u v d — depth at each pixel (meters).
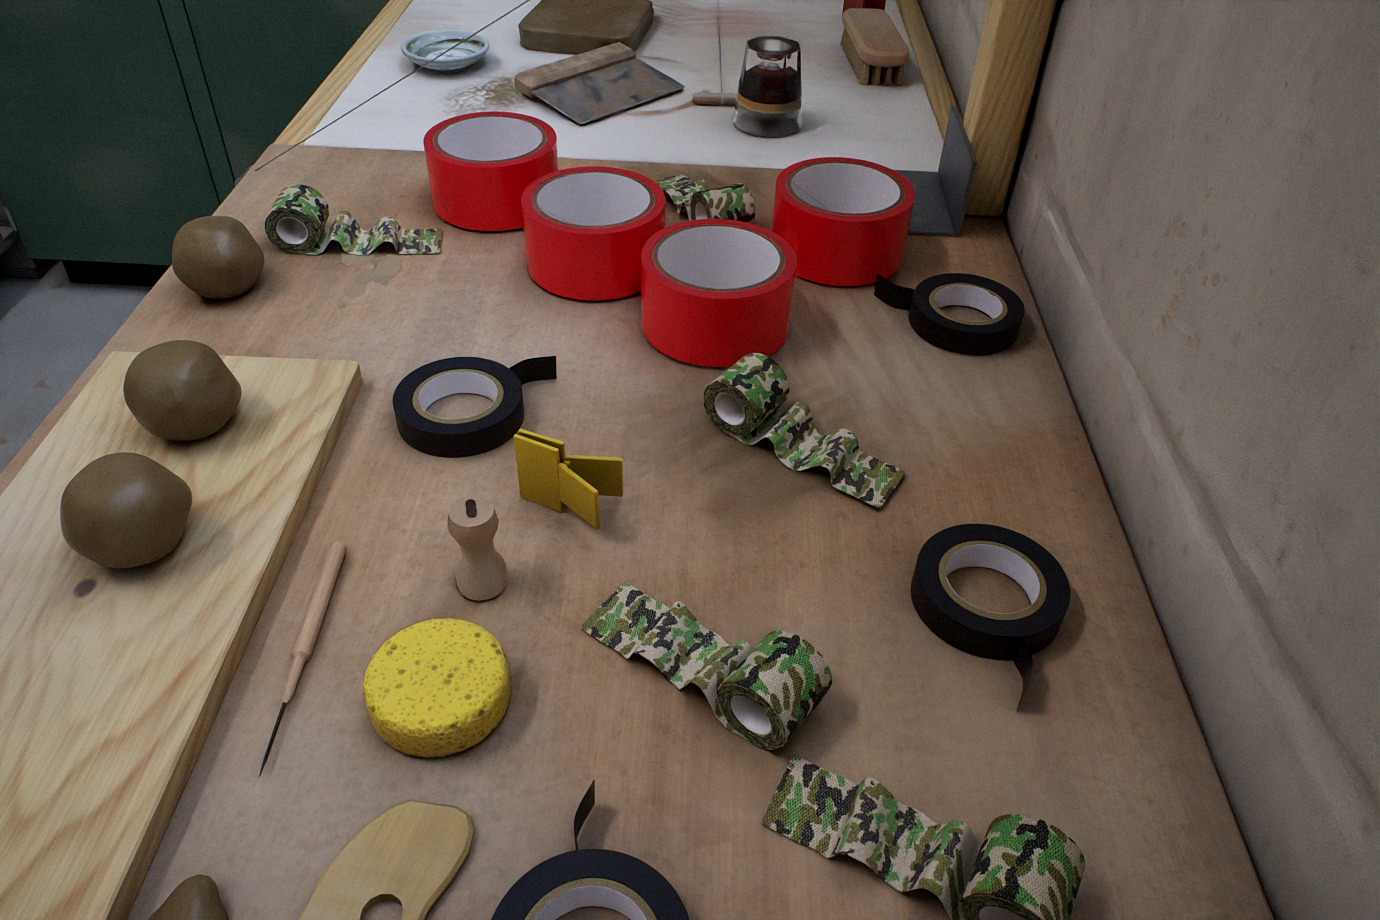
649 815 0.474
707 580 0.584
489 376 0.690
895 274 0.845
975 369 0.748
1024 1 0.800
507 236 0.870
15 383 1.910
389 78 1.119
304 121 1.033
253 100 1.827
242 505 0.591
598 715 0.514
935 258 0.866
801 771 0.492
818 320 0.789
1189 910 0.449
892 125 1.070
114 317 2.082
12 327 2.044
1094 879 0.458
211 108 1.840
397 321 0.769
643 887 0.428
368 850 0.450
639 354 0.747
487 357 0.738
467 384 0.700
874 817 0.464
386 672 0.495
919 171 0.982
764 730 0.496
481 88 1.105
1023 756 0.504
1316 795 0.430
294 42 1.756
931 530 0.621
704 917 0.439
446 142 0.890
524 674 0.531
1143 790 0.492
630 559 0.594
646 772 0.491
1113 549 0.614
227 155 1.903
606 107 1.063
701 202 0.850
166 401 0.596
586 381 0.721
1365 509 0.410
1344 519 0.423
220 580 0.548
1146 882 0.458
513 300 0.796
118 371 0.682
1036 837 0.427
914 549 0.608
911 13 1.348
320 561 0.585
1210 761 0.506
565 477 0.595
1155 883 0.458
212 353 0.620
